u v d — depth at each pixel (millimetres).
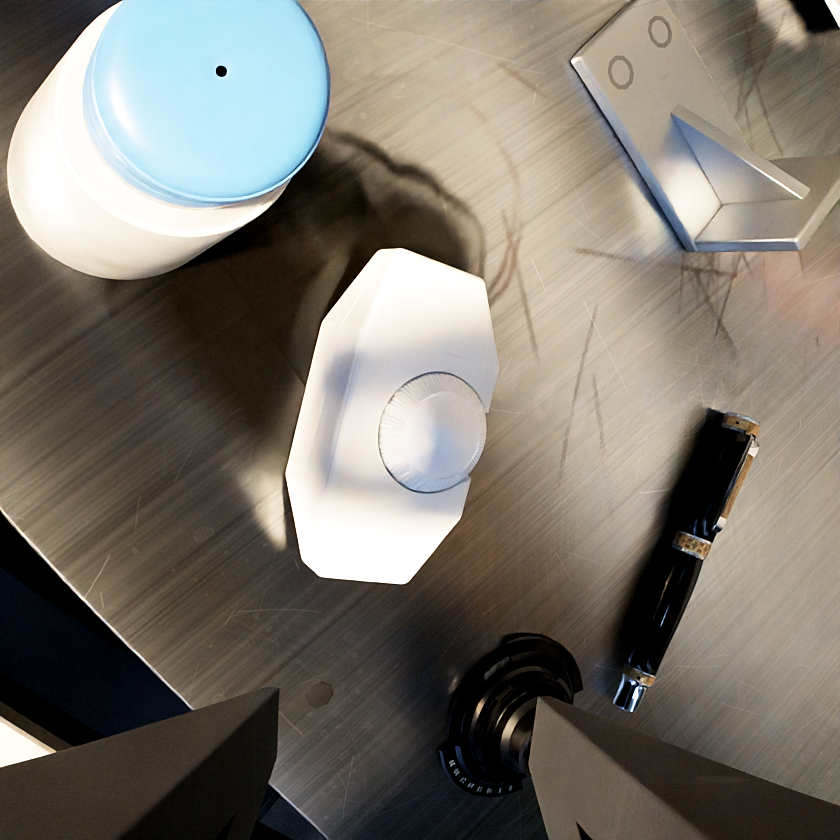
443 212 256
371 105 236
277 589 254
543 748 95
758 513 377
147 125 110
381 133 240
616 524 329
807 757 452
